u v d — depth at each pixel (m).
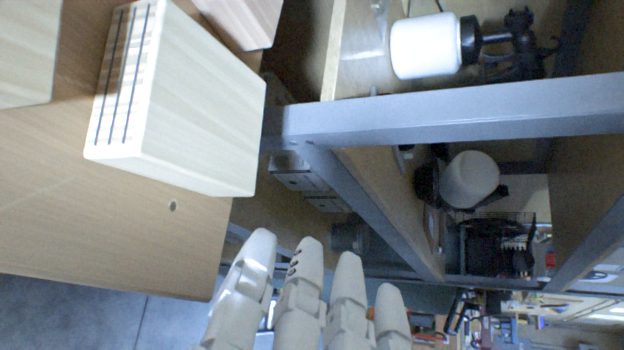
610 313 5.576
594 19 0.767
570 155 1.028
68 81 0.202
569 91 0.344
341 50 0.468
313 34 0.964
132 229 0.236
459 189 0.862
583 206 0.905
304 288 0.140
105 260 0.219
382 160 0.635
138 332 1.368
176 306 1.531
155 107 0.204
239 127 0.273
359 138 0.424
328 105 0.433
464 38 0.659
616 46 0.645
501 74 0.698
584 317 6.524
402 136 0.408
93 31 0.216
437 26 0.666
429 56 0.677
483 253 1.570
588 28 0.813
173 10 0.218
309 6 0.880
